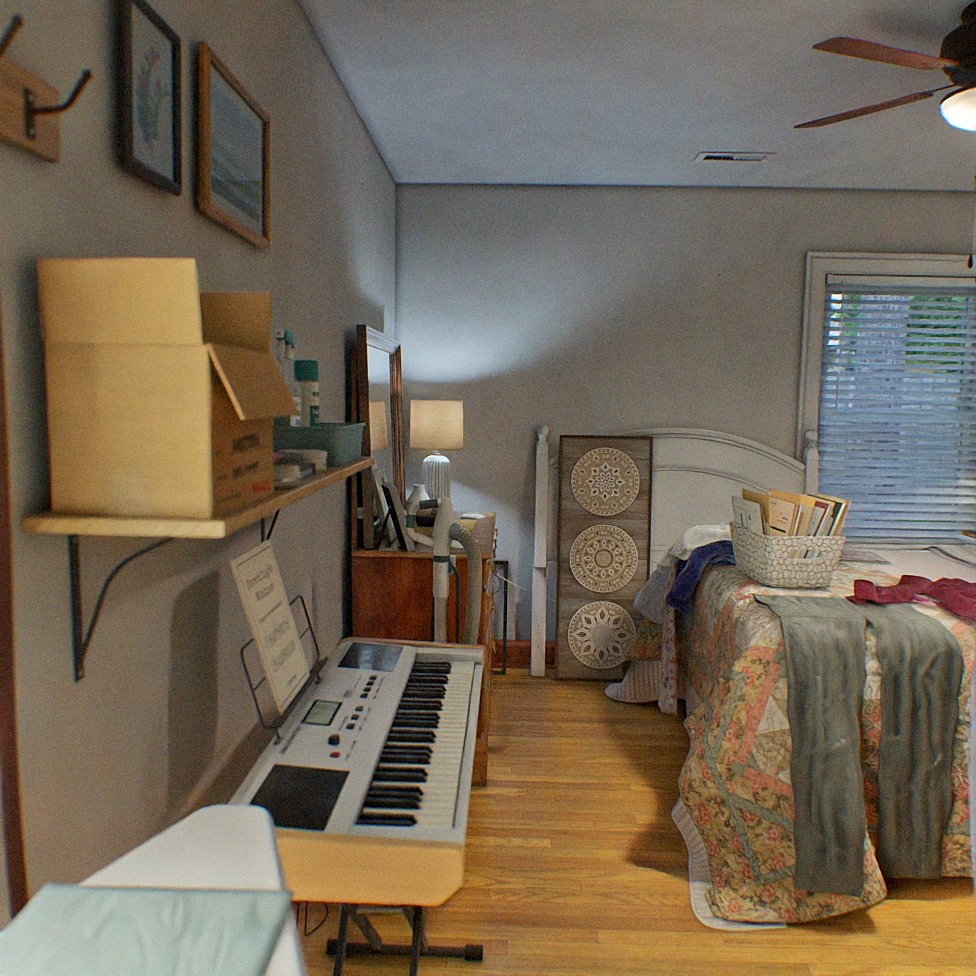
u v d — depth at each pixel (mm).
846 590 2809
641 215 4062
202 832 964
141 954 746
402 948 2045
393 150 3535
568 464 4098
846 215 4029
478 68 2633
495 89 2812
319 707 1662
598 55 2515
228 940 769
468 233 4099
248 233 1738
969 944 2116
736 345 4115
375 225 3503
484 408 4191
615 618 4101
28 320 996
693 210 4051
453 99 2914
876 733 2307
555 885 2372
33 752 1023
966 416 4179
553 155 3571
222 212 1574
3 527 864
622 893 2337
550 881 2392
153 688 1377
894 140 3255
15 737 906
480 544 3089
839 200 4022
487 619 2982
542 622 4167
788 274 4069
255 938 773
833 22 2252
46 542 1047
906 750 2286
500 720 3596
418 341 4165
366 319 3336
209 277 1596
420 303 4144
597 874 2430
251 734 1920
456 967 2018
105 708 1210
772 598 2607
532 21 2293
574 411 4178
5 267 947
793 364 4116
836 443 4173
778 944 2117
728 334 4110
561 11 2229
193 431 989
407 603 2938
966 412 4121
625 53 2496
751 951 2089
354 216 3037
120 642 1256
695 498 4123
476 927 2175
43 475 1037
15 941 758
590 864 2483
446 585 2462
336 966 1623
